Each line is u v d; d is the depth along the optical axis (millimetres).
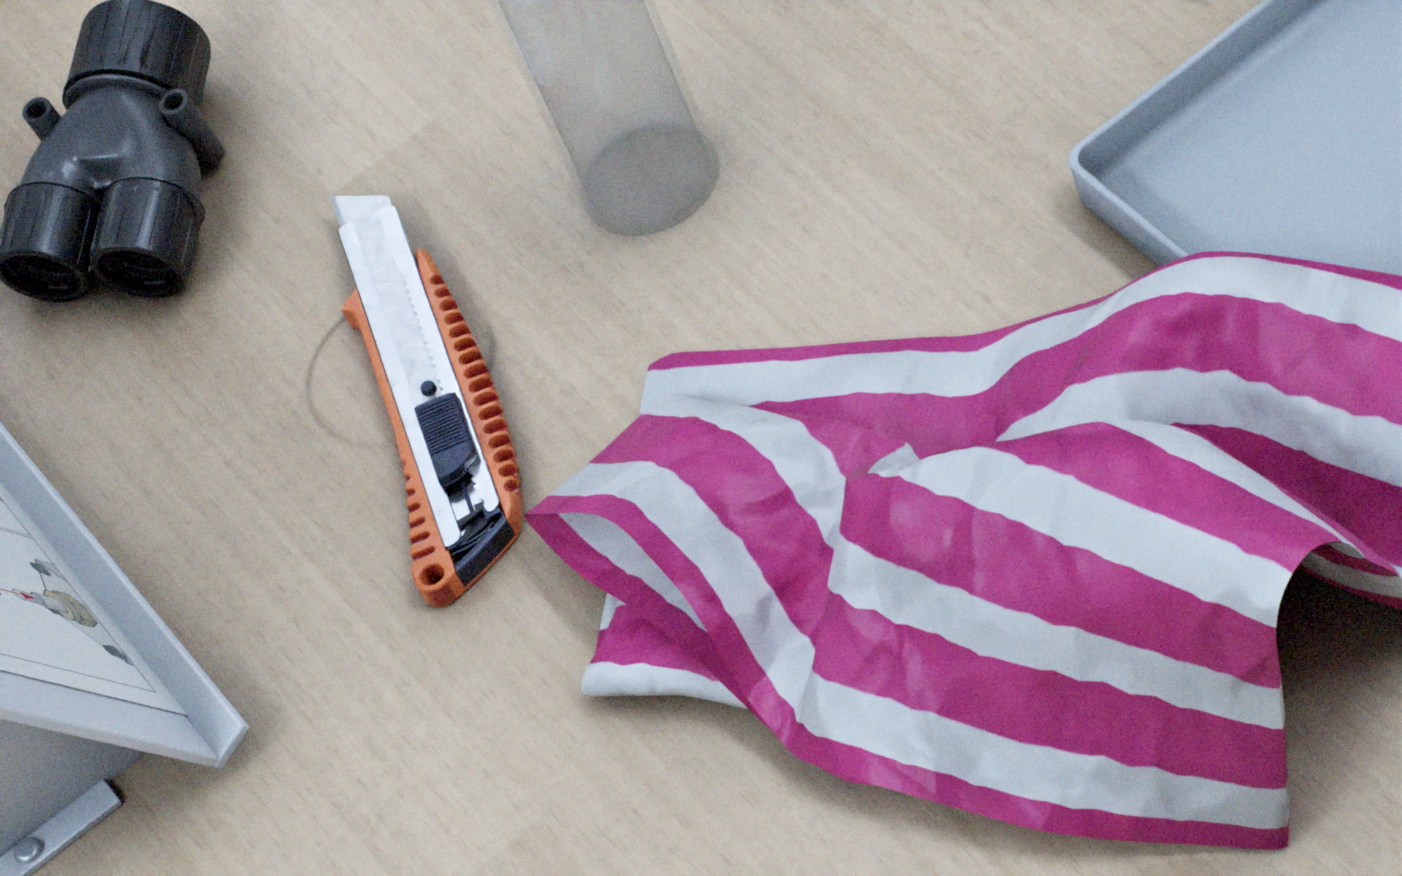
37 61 1300
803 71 1196
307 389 1176
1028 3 1186
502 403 1151
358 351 1180
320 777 1087
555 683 1083
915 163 1161
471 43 1246
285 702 1107
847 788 1035
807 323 1135
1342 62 1132
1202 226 1111
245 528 1150
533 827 1056
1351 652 1015
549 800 1060
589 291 1167
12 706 1026
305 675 1110
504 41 1242
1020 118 1159
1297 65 1137
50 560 1140
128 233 1193
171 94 1218
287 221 1222
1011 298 1119
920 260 1137
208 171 1245
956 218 1143
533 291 1174
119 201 1200
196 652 1127
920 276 1134
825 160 1172
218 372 1191
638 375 1142
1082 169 1114
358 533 1136
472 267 1187
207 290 1213
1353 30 1139
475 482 1120
